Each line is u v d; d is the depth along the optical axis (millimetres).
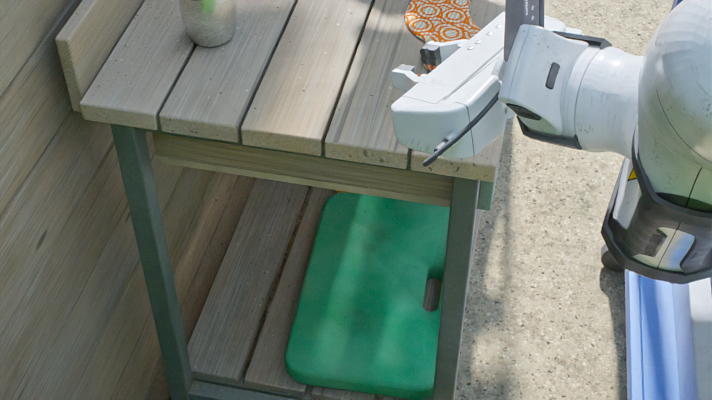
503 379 1852
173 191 1657
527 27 797
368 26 1257
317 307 1639
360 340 1592
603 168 2247
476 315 1957
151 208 1303
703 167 630
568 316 1954
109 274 1439
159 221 1340
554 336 1921
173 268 1714
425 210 1793
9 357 1174
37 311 1227
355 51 1241
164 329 1476
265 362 1605
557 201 2175
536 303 1977
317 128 1122
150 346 1658
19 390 1212
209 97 1161
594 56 815
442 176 1206
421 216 1782
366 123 1128
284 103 1153
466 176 1097
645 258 838
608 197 2183
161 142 1272
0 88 1064
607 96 797
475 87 842
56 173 1223
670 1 2703
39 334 1242
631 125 784
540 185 2210
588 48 828
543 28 796
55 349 1298
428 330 1605
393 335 1598
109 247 1424
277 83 1178
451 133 833
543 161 2264
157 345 1692
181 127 1145
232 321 1663
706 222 680
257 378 1583
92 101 1157
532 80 795
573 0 2709
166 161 1294
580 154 2280
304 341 1591
